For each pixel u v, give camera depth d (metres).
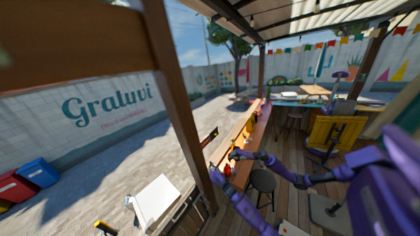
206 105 7.017
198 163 0.923
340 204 1.066
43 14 0.230
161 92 0.636
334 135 1.611
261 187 1.133
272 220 1.333
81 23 0.296
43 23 0.234
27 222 1.626
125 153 3.424
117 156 3.336
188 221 1.081
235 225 1.362
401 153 0.262
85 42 0.315
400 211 0.282
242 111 5.012
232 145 1.390
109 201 1.932
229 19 1.072
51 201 2.025
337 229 1.053
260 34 2.316
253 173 1.306
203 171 1.016
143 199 1.113
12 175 1.904
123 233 1.432
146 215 0.960
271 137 2.918
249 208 0.664
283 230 1.051
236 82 7.093
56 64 0.272
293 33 2.351
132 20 0.412
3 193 1.819
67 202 1.980
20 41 0.211
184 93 0.666
